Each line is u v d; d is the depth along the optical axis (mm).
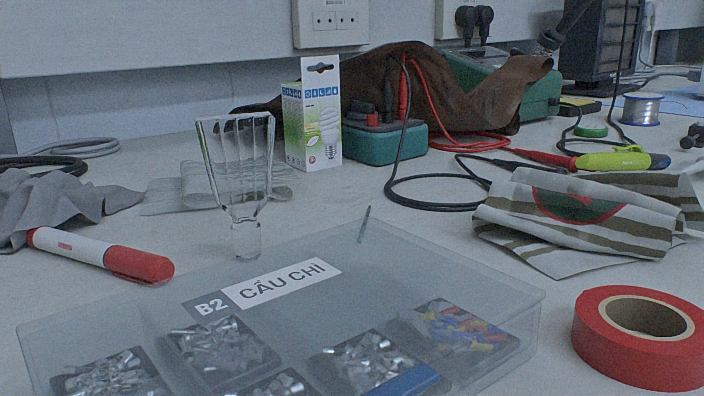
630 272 334
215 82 803
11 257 379
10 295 326
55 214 409
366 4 799
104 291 328
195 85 787
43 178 499
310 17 752
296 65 873
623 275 331
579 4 793
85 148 637
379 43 860
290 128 572
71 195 448
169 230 420
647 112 734
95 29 624
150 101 756
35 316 302
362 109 627
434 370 195
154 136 757
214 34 705
